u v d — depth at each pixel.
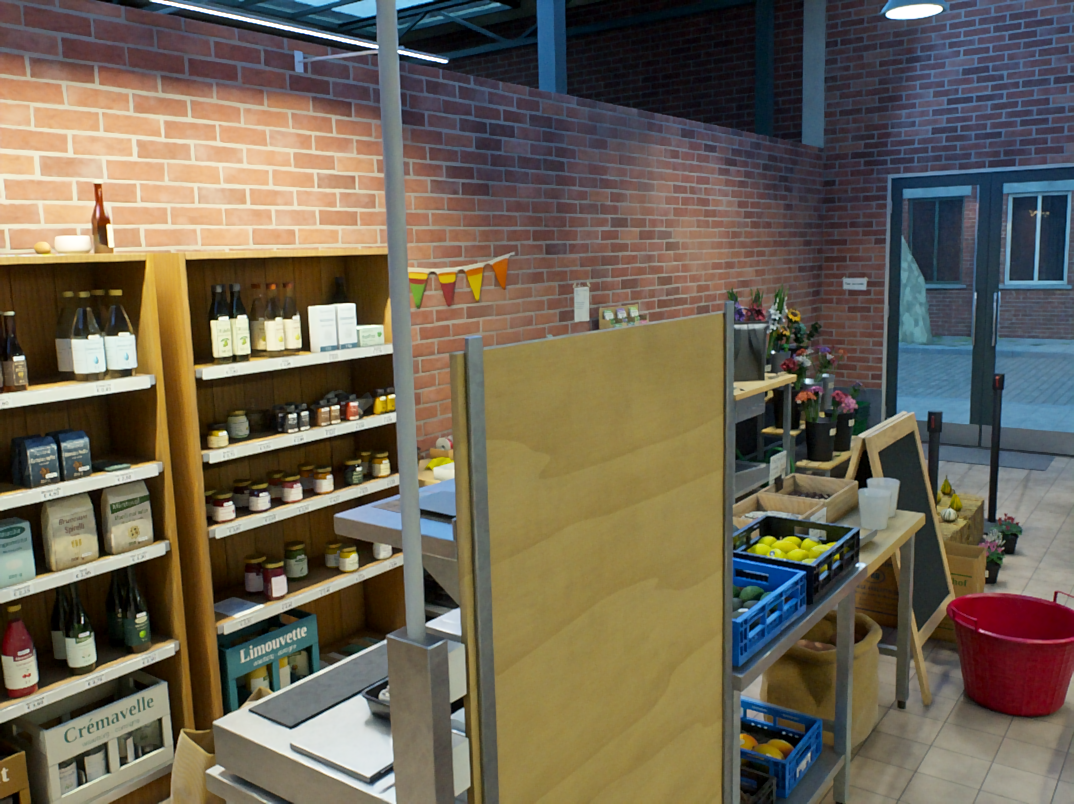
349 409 3.647
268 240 3.659
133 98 3.174
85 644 2.838
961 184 7.793
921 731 3.393
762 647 2.252
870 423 8.511
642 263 5.977
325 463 3.935
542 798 1.486
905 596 3.488
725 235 6.918
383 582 4.080
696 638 1.897
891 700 3.631
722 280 6.933
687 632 1.862
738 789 2.209
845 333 8.535
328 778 1.564
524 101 4.894
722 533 1.963
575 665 1.538
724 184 6.851
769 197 7.518
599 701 1.607
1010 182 7.574
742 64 8.760
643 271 5.994
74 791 2.828
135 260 2.866
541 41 5.196
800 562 2.503
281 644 3.430
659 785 1.810
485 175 4.682
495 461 1.331
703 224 6.622
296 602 3.459
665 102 9.277
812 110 8.436
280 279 3.685
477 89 4.589
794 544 2.792
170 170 3.302
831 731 3.011
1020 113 7.459
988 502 5.740
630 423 1.627
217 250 3.480
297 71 3.714
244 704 3.146
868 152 8.195
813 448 6.855
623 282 5.806
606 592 1.601
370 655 2.016
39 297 2.941
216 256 3.093
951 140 7.787
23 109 2.888
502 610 1.368
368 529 1.401
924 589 3.782
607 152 5.562
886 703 3.608
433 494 1.485
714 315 1.862
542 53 5.203
